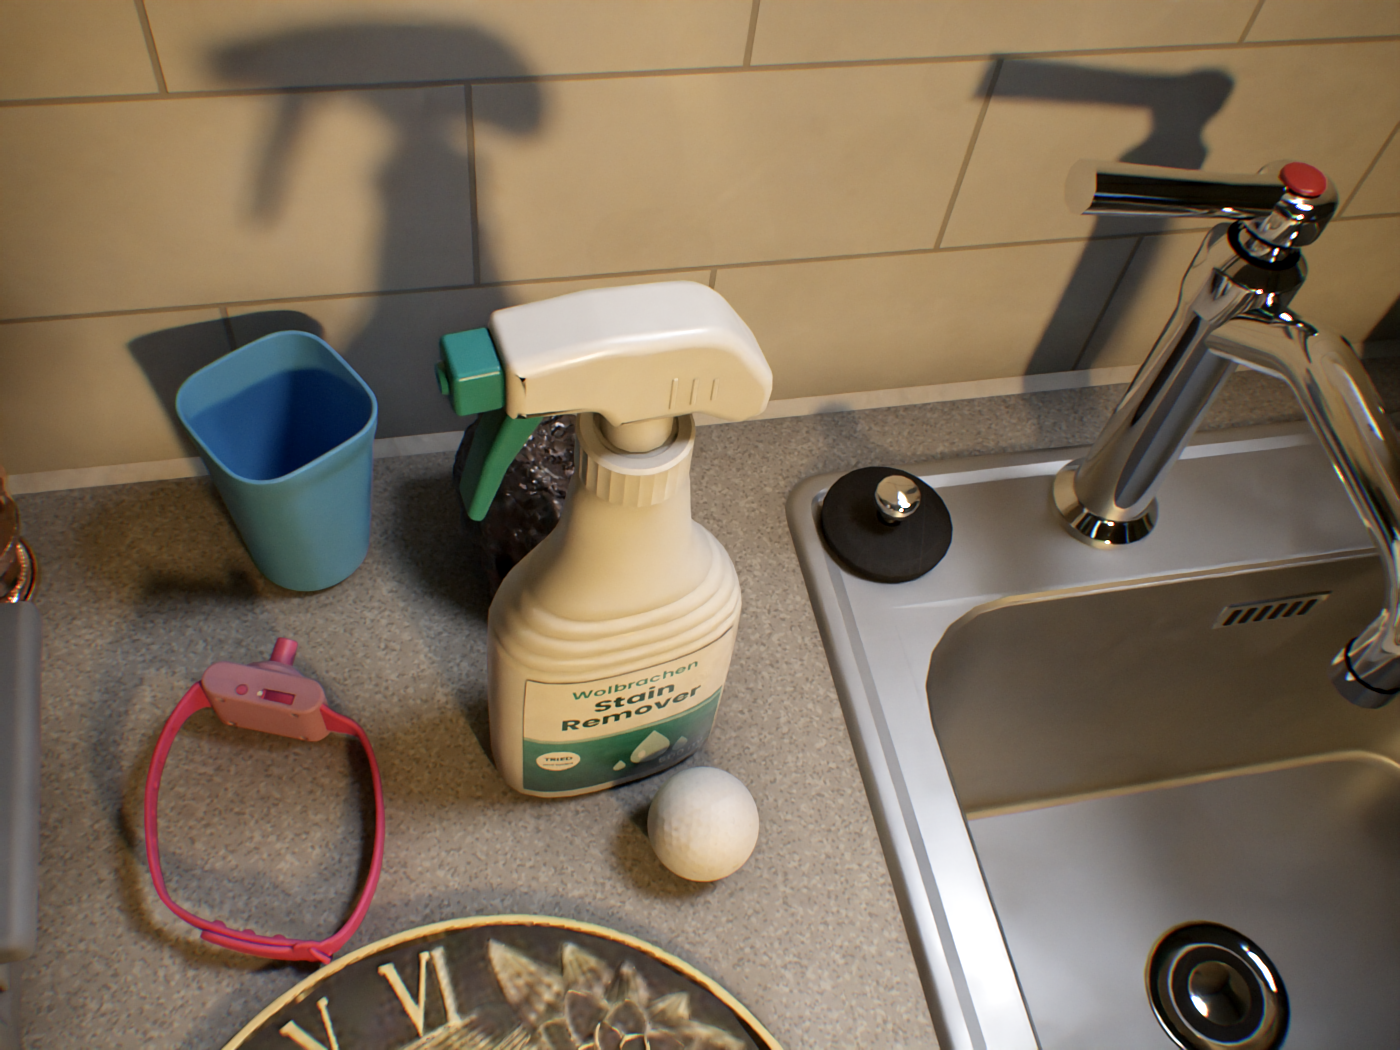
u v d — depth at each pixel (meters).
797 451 0.644
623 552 0.407
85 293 0.509
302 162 0.479
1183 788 0.827
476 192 0.507
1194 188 0.460
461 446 0.553
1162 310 0.657
